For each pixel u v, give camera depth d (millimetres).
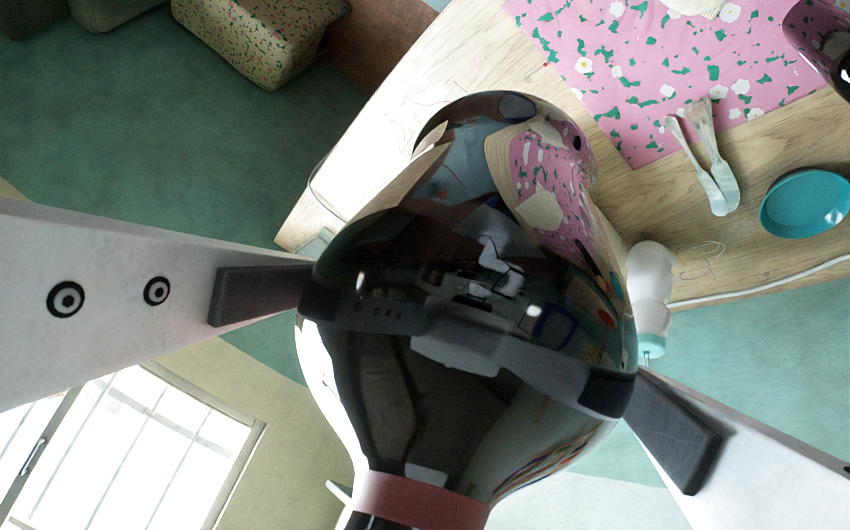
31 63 586
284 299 58
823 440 250
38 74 596
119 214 688
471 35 292
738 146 269
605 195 382
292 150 1027
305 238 758
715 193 312
